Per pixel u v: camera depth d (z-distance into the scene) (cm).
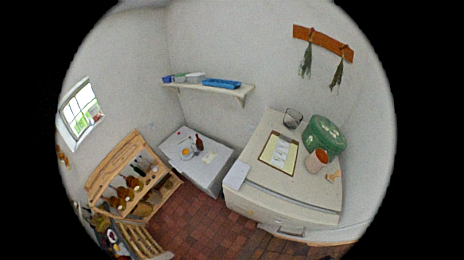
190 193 143.5
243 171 31.1
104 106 43.3
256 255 63.3
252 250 71.4
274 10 20.9
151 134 107.3
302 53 32.3
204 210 123.6
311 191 23.3
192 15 39.6
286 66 43.2
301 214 18.7
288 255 48.7
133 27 26.5
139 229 61.8
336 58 19.8
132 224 58.8
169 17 43.4
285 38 31.8
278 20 25.2
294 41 30.1
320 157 28.7
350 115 28.7
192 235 90.5
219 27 43.4
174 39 63.7
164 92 102.7
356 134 21.9
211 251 72.3
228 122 102.2
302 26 19.8
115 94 50.6
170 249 63.2
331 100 36.3
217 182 100.5
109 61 28.9
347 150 27.6
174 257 52.7
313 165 26.5
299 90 47.4
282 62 42.9
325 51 22.3
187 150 100.7
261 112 74.1
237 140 112.7
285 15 20.5
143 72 67.9
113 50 25.9
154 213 102.1
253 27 35.6
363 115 16.4
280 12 20.3
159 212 109.6
